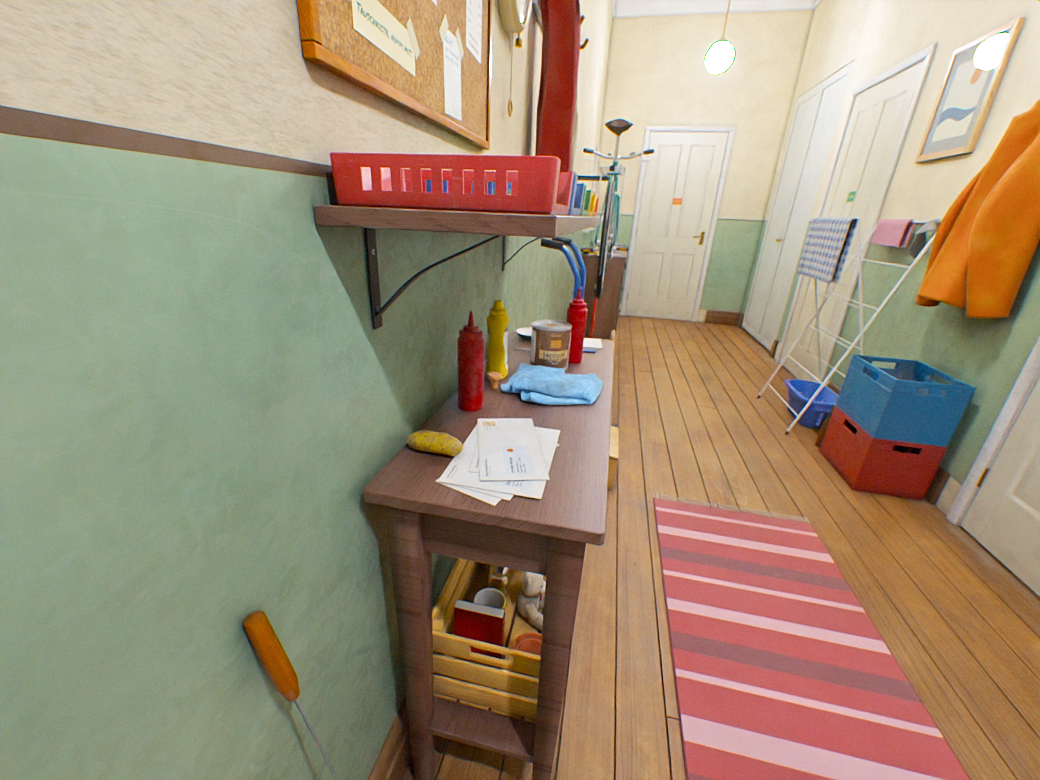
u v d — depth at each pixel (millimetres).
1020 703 1205
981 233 1737
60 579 300
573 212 681
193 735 426
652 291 5605
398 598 758
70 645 311
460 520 682
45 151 264
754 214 5048
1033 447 1644
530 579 1078
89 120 284
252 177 414
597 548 1702
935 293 1919
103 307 305
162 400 355
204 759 443
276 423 485
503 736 896
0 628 271
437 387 955
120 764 357
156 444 354
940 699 1206
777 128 4713
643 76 4807
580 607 1442
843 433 2288
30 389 271
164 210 338
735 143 4843
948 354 2099
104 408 313
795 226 4137
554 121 1458
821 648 1331
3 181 248
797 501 2046
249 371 439
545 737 814
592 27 2999
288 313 482
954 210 1878
